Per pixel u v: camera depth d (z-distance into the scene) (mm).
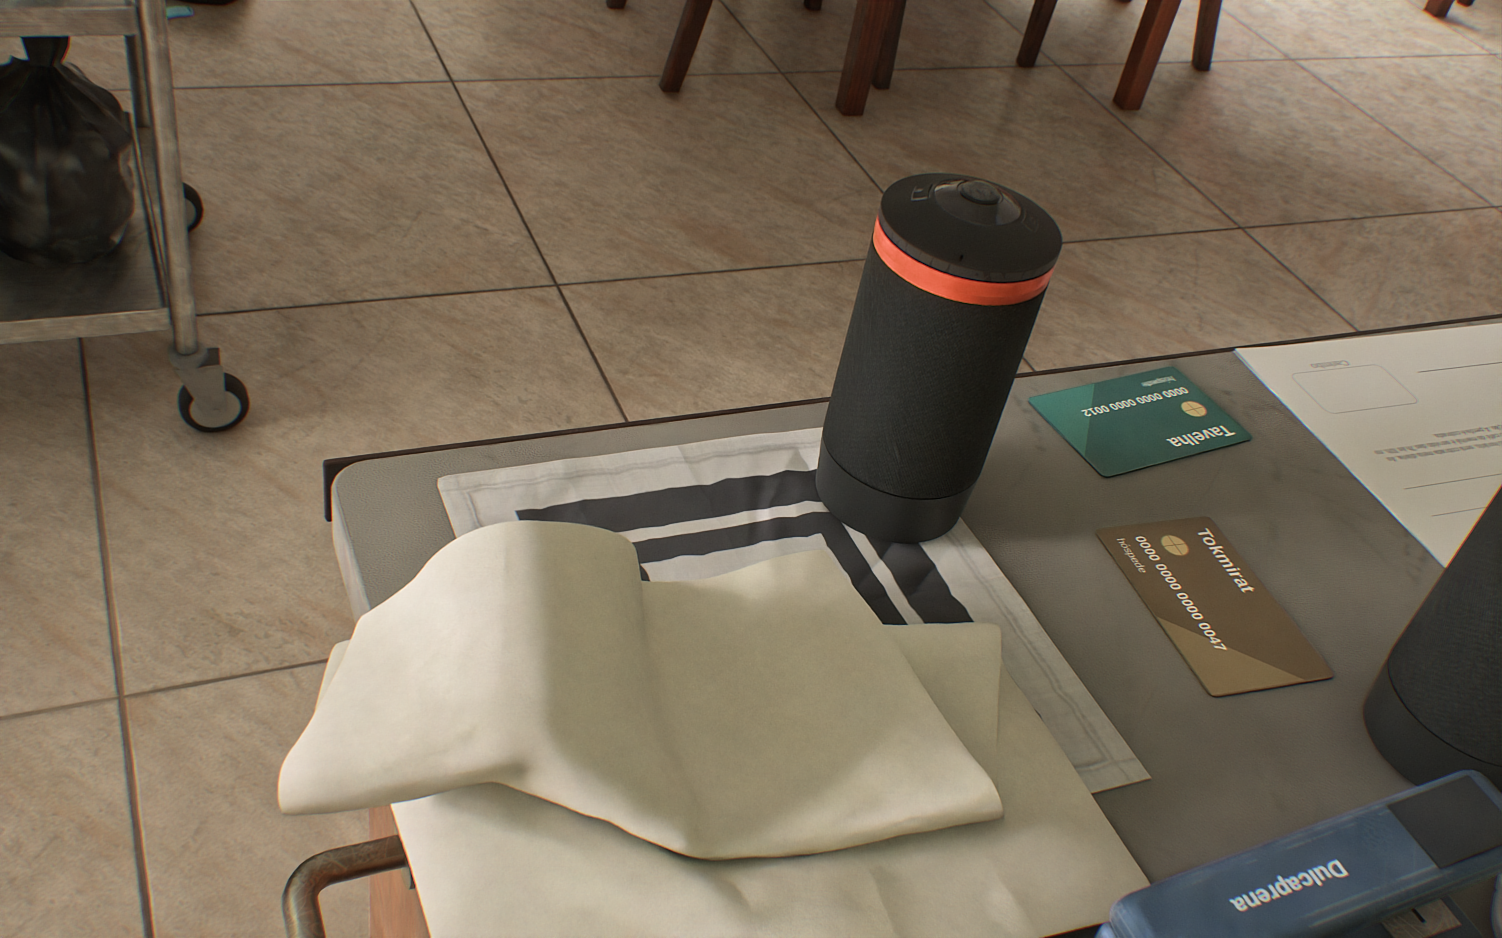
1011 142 2546
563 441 546
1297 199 2564
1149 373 648
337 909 1216
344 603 1474
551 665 391
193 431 1631
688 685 446
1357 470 618
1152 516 571
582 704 390
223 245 1913
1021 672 493
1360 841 400
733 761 431
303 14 2463
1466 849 399
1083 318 2137
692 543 513
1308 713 502
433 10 2560
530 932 383
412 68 2381
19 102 1487
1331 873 392
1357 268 2403
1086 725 479
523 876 393
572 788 386
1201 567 551
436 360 1803
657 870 395
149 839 1236
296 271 1896
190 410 1598
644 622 452
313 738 385
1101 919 418
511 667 388
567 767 382
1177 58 2973
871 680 449
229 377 1604
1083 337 2098
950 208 462
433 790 381
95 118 1518
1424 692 469
